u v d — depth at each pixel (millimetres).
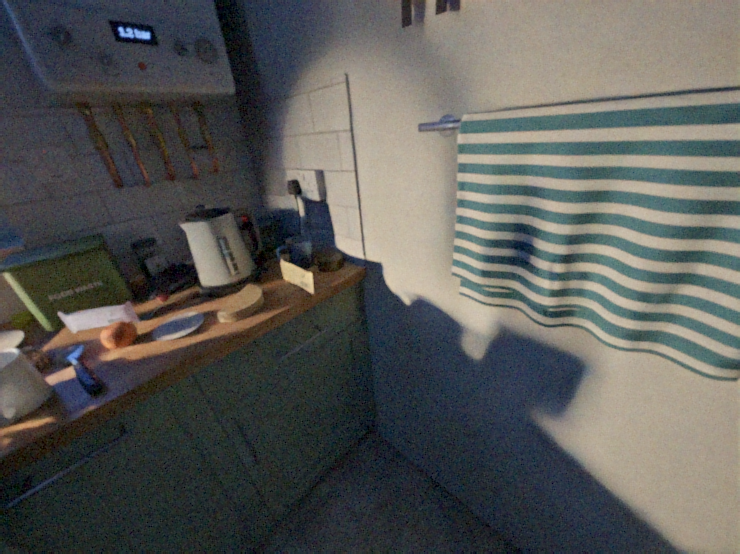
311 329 806
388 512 1045
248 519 828
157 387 523
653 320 368
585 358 528
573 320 488
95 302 716
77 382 515
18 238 772
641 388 482
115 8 570
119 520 561
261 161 1045
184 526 679
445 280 686
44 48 513
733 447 423
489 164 429
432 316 766
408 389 994
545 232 408
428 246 680
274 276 866
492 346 668
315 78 711
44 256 640
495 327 640
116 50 583
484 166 436
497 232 464
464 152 451
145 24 603
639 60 338
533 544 861
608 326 436
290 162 919
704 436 444
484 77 459
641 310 365
